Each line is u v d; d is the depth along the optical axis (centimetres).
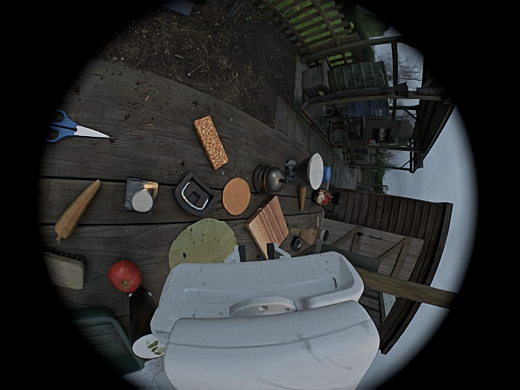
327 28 113.4
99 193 17.1
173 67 74.1
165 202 26.7
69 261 11.1
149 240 24.9
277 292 11.5
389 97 107.3
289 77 171.6
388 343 119.2
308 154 67.0
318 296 9.3
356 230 175.5
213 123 31.2
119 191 19.8
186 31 67.3
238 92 120.3
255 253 49.6
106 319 13.7
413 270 124.8
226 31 90.4
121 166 19.4
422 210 124.1
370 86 136.0
